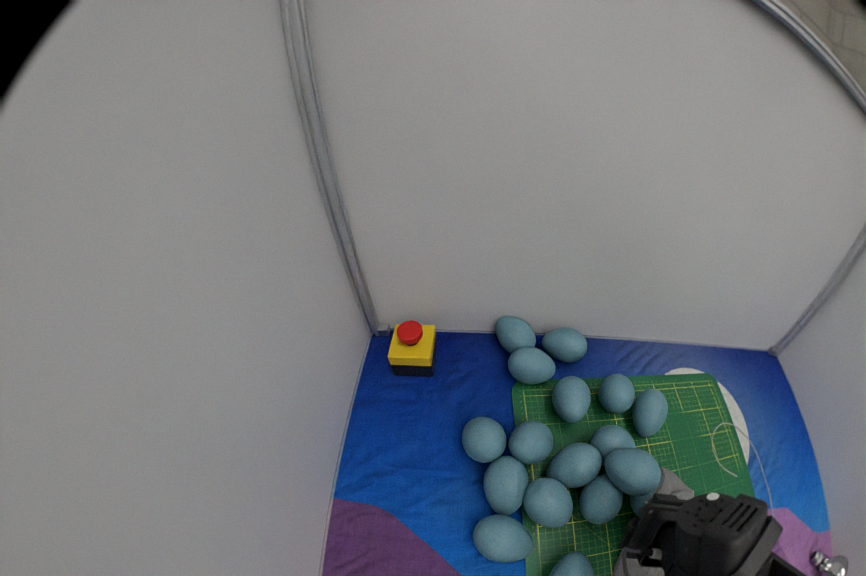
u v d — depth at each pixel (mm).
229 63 107
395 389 482
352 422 447
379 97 236
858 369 244
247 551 191
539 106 241
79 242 54
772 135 174
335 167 304
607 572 309
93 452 68
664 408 387
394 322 543
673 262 386
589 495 332
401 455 418
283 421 278
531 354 445
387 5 148
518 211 355
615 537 336
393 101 242
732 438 402
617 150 268
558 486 330
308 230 303
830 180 166
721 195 276
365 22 161
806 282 338
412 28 173
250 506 209
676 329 508
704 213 306
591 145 270
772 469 356
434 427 444
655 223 339
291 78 188
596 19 146
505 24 168
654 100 206
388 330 541
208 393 173
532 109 245
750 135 191
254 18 99
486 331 551
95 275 69
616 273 420
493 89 230
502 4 149
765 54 92
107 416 82
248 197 192
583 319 510
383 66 207
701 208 301
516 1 145
